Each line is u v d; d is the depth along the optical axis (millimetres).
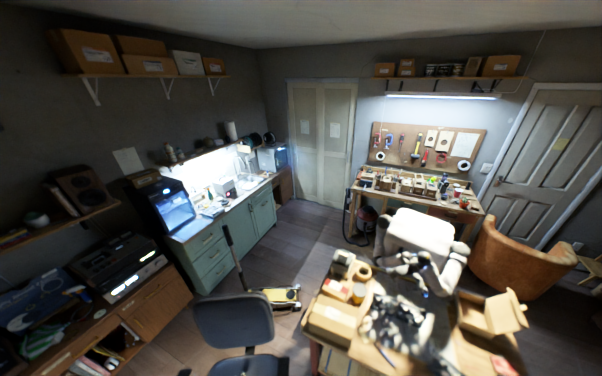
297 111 2942
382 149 2624
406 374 907
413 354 971
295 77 2649
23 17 1074
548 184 2126
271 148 2933
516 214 2386
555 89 1773
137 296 1475
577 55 1634
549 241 2382
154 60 1473
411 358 959
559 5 1085
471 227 2079
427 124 2301
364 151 2763
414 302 1196
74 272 1312
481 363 941
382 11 1174
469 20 1364
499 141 2111
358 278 1329
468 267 2408
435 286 1031
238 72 2476
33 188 1212
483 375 903
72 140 1320
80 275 1260
